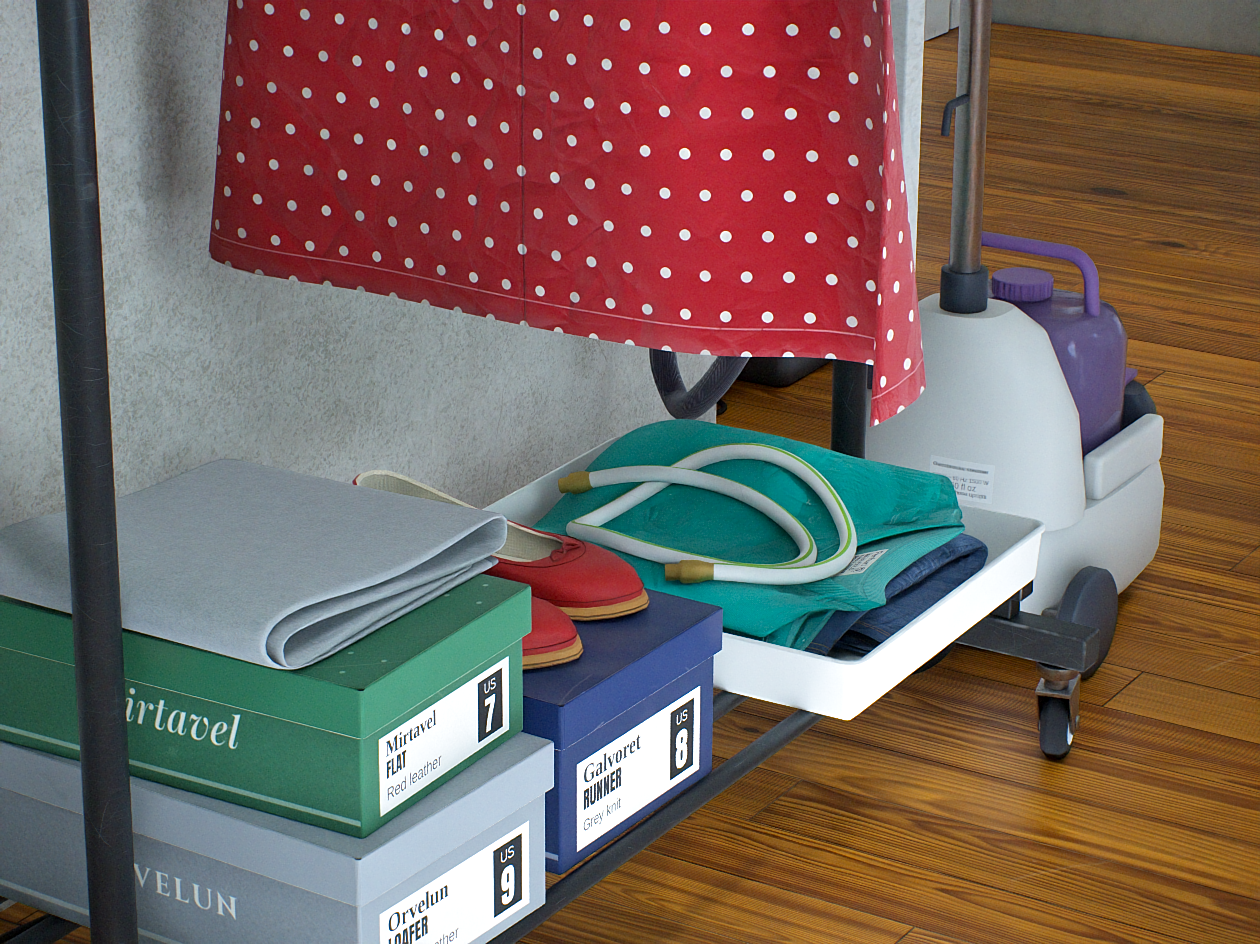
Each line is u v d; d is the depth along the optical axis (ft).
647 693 7.141
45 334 7.801
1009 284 9.662
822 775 8.814
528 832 6.772
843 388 8.834
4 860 6.866
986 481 9.346
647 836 7.222
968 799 8.679
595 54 7.074
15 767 6.739
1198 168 14.864
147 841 6.598
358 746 6.264
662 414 10.436
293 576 6.346
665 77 7.020
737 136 7.039
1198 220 14.041
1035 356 9.306
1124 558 9.706
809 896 8.154
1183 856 8.372
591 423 10.065
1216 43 17.107
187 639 6.246
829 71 6.949
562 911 8.074
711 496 8.609
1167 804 8.657
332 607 6.318
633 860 8.335
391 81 7.416
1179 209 14.207
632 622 7.276
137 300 8.072
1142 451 9.767
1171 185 14.583
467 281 7.463
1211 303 12.902
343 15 7.425
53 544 6.467
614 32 7.032
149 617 6.265
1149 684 9.396
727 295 7.163
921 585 8.339
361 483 7.605
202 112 8.153
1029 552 8.502
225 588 6.266
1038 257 13.501
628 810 7.200
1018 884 8.221
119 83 7.861
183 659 6.407
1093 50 17.134
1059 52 17.087
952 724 9.129
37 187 7.679
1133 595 10.032
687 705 7.336
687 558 8.018
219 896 6.523
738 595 7.941
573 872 7.030
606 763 7.078
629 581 7.282
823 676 7.737
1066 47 17.199
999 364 9.275
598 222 7.212
